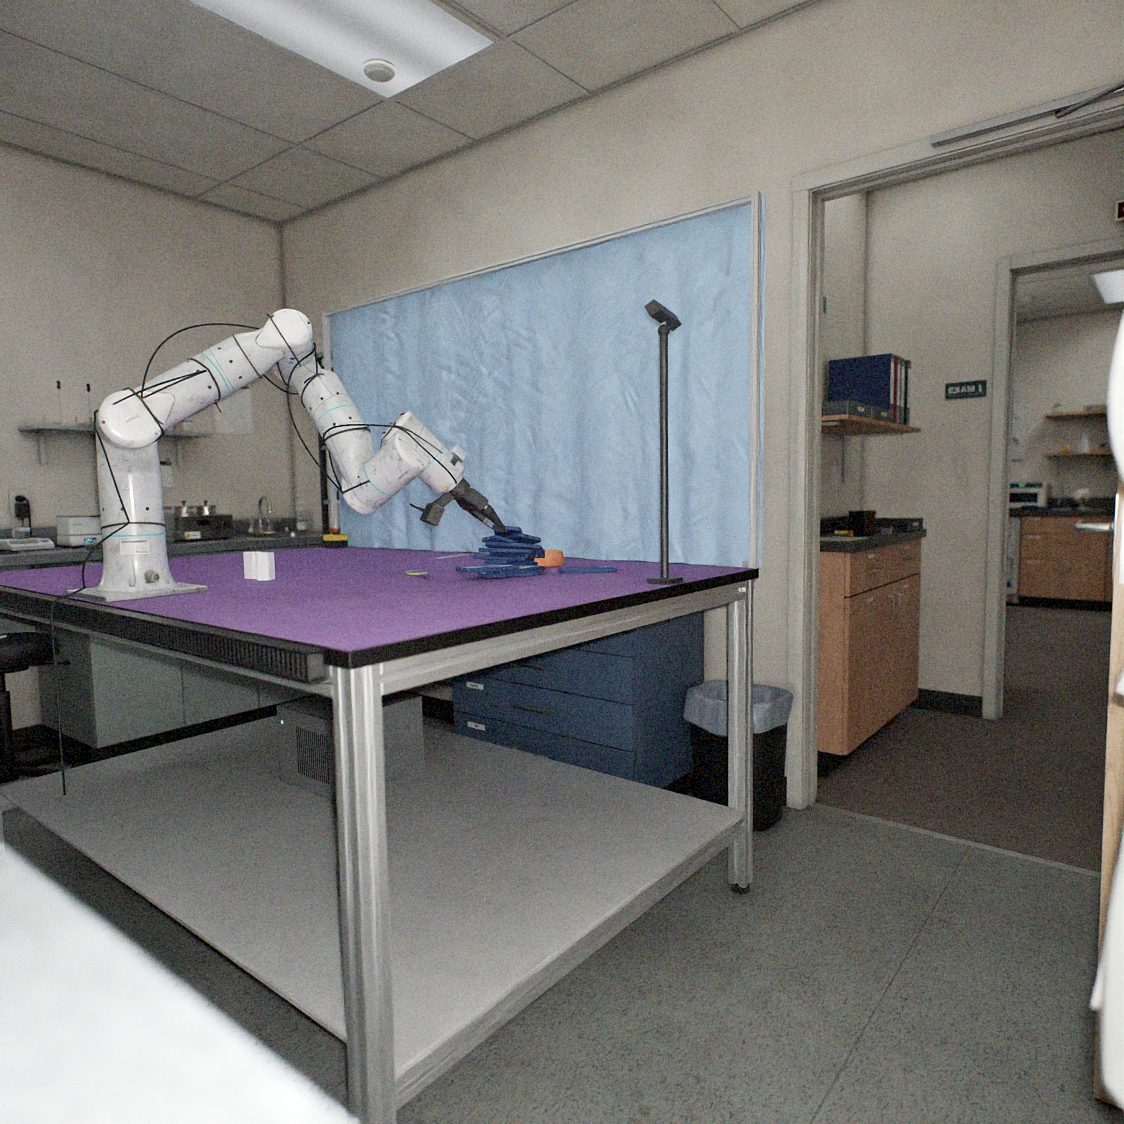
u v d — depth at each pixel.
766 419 2.621
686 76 2.706
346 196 3.889
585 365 2.374
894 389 3.343
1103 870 1.351
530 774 2.366
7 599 1.854
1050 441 7.130
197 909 1.630
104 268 3.609
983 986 1.706
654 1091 1.423
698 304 2.123
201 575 2.117
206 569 2.292
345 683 1.081
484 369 2.641
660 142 2.788
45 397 3.444
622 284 2.286
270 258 4.251
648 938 1.902
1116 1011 0.700
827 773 2.953
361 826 1.093
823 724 2.911
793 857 2.305
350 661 1.054
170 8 2.401
